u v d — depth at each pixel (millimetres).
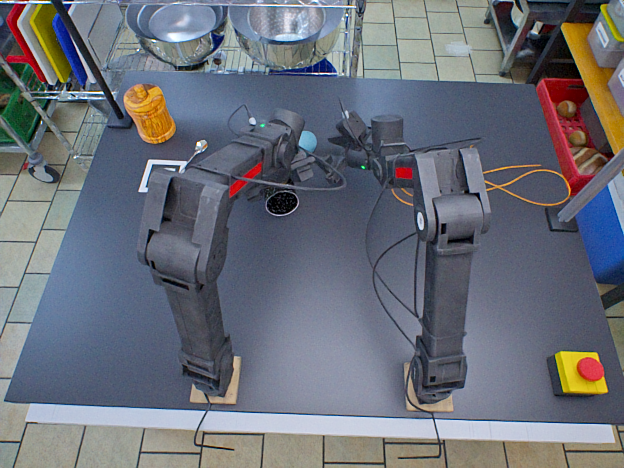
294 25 1590
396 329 823
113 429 1421
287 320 829
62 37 1307
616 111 1592
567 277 882
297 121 728
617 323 1624
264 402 755
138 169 1005
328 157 885
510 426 743
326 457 1390
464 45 2424
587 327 829
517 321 834
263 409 749
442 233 551
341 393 764
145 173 999
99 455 1383
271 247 907
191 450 1394
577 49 1766
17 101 1669
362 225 937
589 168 1869
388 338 814
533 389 771
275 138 623
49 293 850
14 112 1662
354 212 953
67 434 1411
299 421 743
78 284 860
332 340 811
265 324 825
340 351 801
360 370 784
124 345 801
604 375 784
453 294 589
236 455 1389
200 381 689
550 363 783
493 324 830
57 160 1979
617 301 1533
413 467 1378
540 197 980
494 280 876
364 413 748
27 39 1308
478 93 1146
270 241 915
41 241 1768
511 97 1140
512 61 2206
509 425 743
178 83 1150
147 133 1014
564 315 841
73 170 1952
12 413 1440
